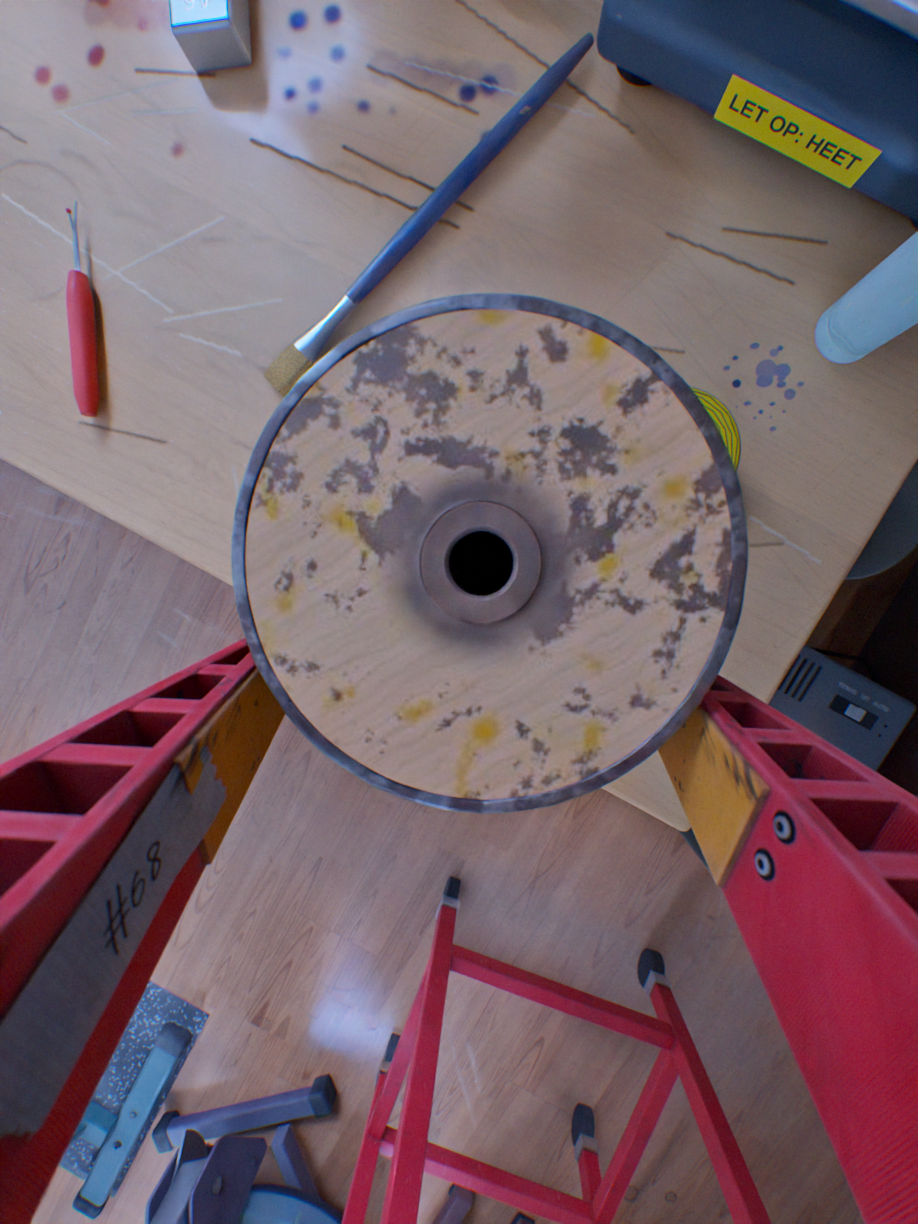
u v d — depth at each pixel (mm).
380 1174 1071
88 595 1005
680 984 989
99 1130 999
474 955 815
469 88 196
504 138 191
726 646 69
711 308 197
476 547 95
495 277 202
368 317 207
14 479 996
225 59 197
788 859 54
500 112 197
